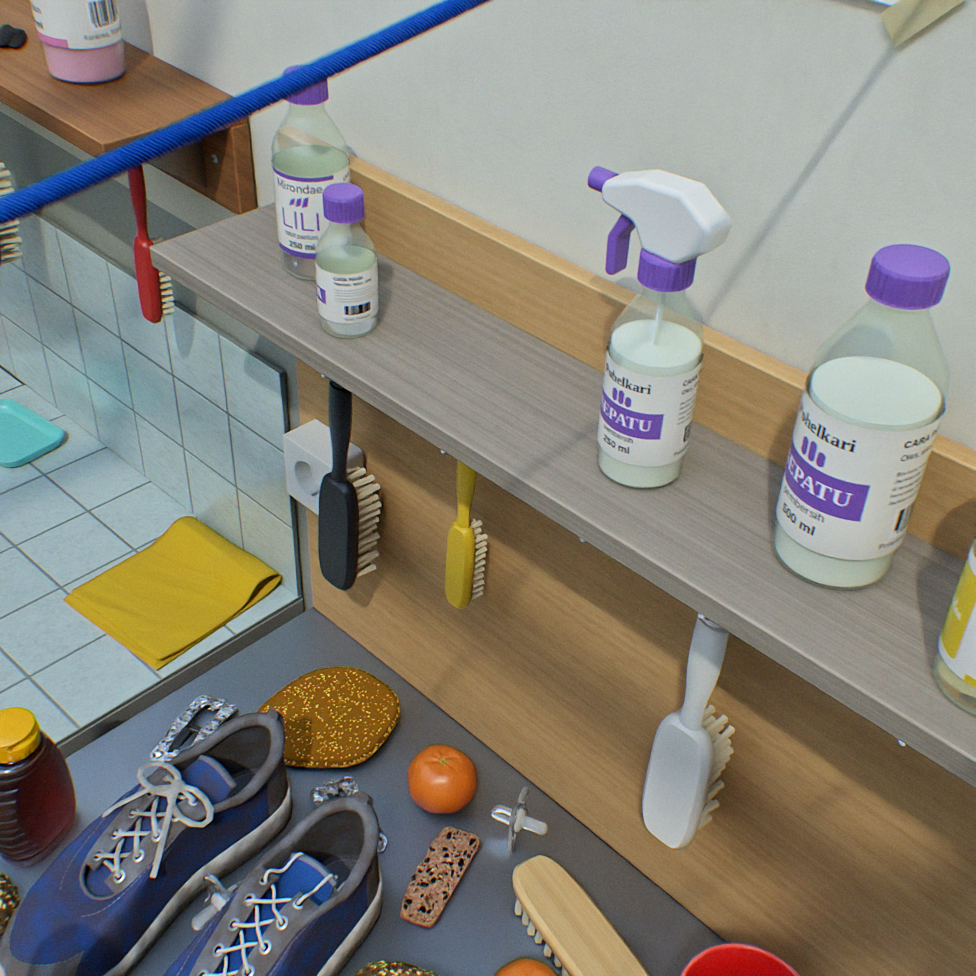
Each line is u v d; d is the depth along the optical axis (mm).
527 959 1014
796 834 959
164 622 1376
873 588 722
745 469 806
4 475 1578
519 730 1180
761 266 782
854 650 683
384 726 1237
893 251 634
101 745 1226
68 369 1605
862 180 711
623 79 798
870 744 863
